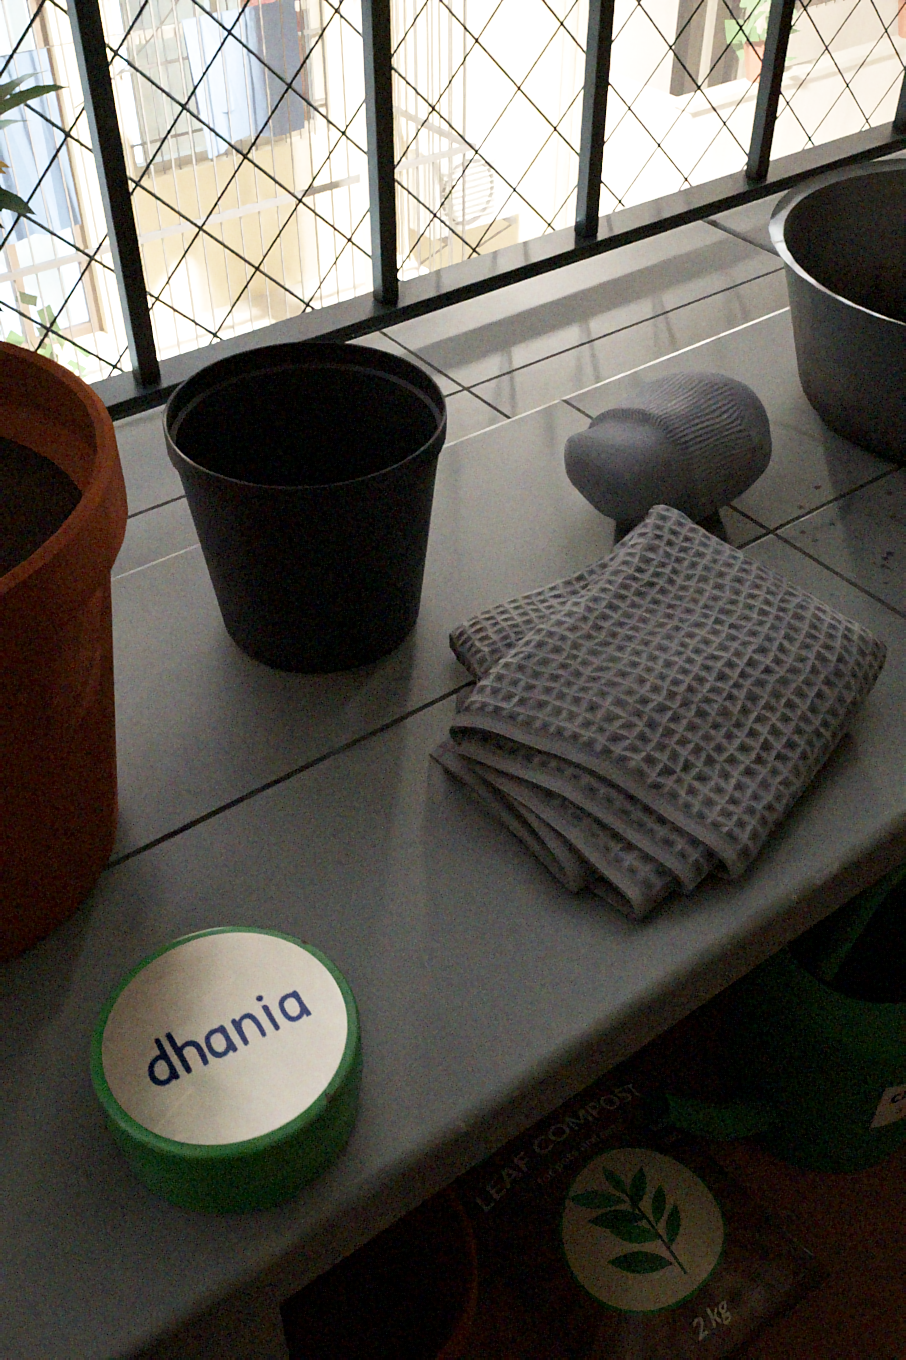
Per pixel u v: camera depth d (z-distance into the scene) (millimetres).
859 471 626
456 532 591
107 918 432
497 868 447
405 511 480
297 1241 354
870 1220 992
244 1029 361
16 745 358
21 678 345
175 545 618
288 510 454
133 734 495
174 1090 347
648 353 753
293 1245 353
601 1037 402
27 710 354
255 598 495
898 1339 928
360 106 680
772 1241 946
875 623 543
